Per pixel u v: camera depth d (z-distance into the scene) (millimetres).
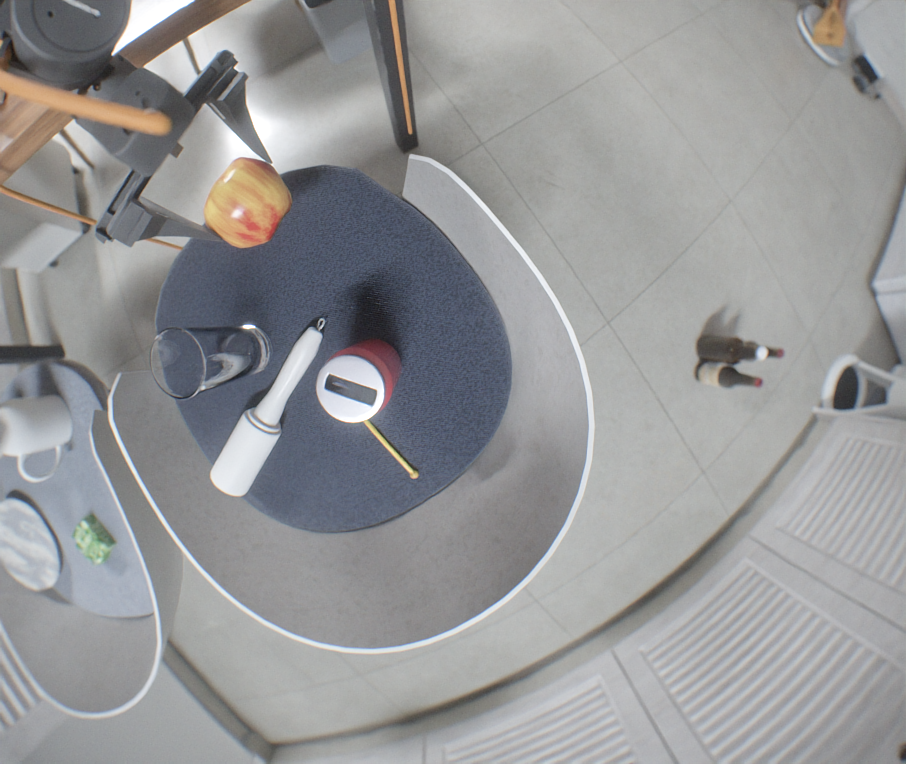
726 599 406
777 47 1215
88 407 337
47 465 290
